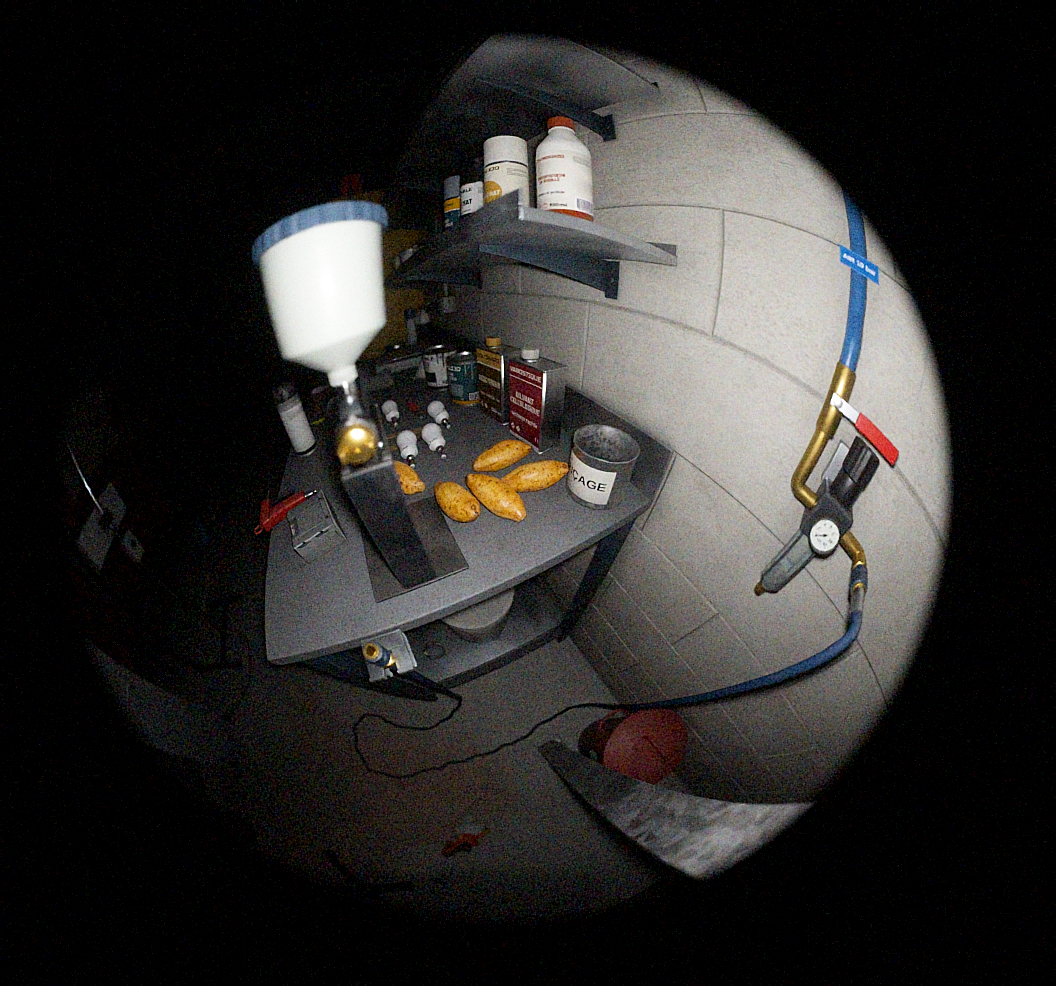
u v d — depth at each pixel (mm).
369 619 295
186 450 2843
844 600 109
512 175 196
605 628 752
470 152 276
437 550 377
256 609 1024
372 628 286
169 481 2020
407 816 376
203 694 448
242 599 1046
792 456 195
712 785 246
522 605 995
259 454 2318
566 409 588
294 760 442
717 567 347
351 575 344
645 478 443
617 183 211
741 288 174
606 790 170
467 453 562
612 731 456
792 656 180
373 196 732
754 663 258
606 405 495
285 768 381
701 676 389
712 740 319
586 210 185
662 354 338
